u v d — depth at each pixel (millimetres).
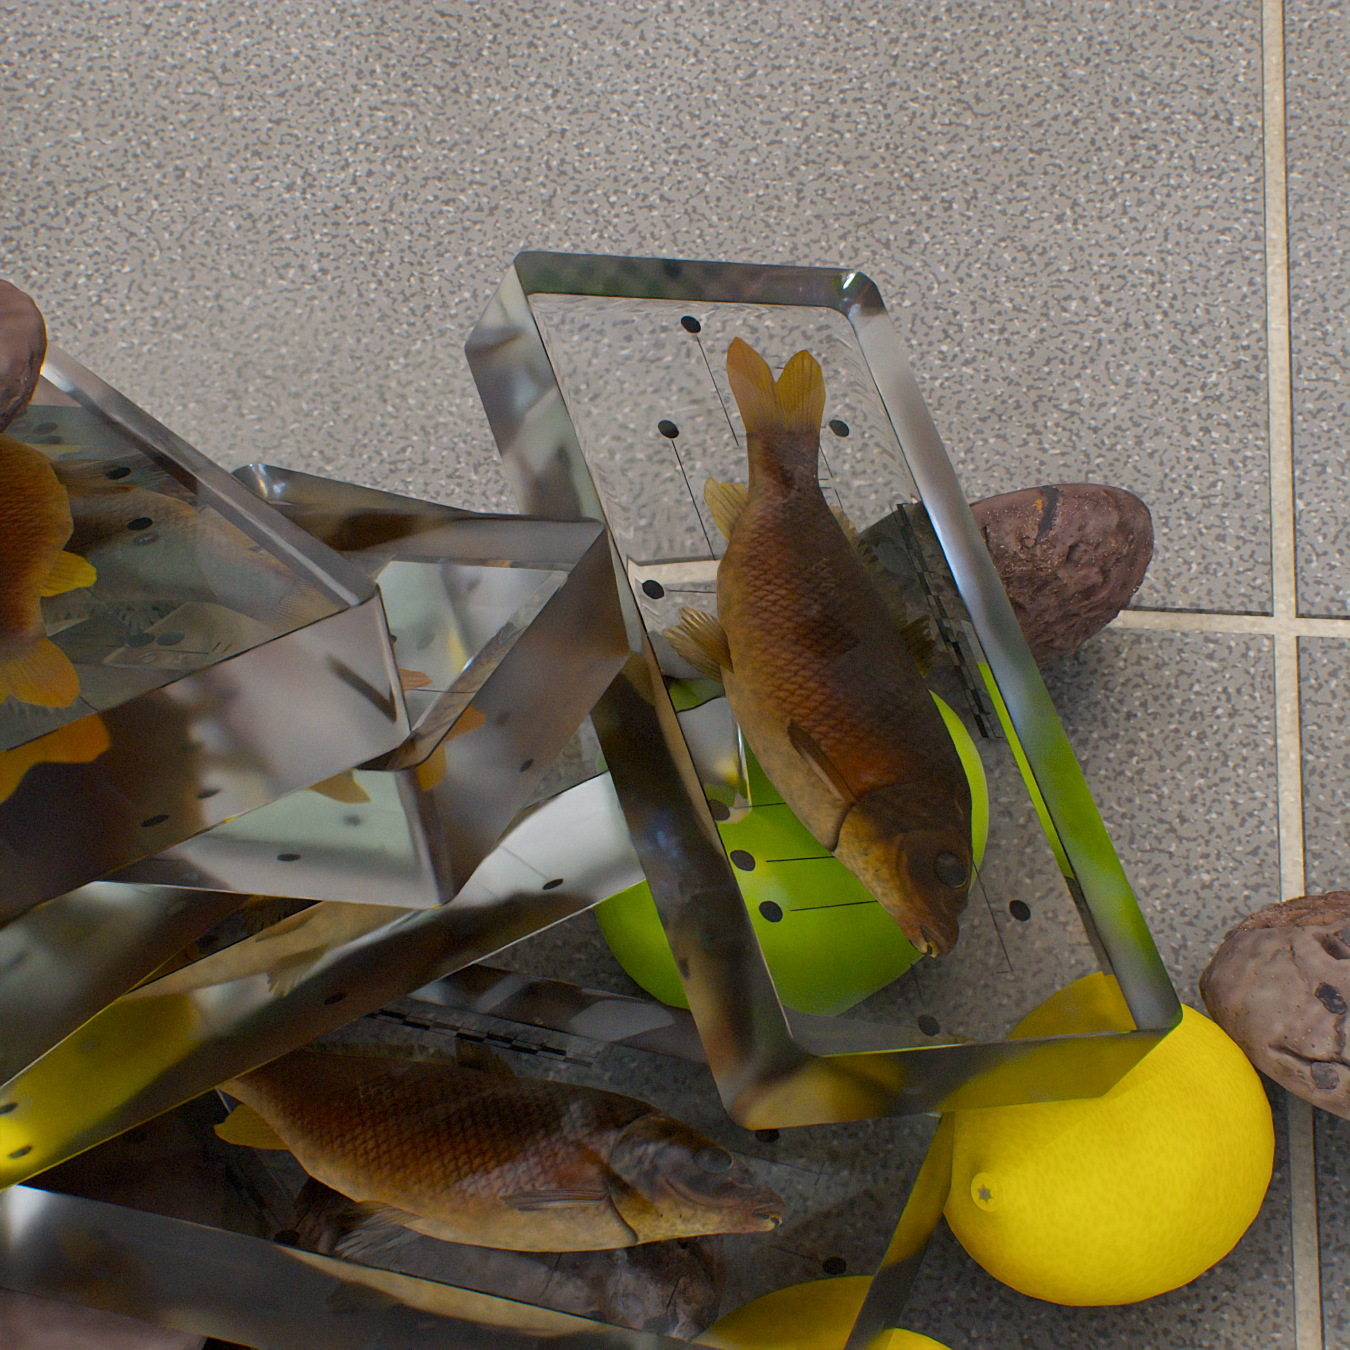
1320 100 768
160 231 755
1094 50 777
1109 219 752
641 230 753
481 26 784
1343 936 614
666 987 619
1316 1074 596
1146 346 734
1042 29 780
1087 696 688
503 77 776
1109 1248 576
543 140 766
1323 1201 631
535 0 788
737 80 775
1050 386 729
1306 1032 599
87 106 774
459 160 764
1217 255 746
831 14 784
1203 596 700
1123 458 719
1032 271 745
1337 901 632
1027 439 722
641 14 785
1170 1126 578
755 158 763
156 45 783
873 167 761
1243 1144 590
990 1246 583
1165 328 736
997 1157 576
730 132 767
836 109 770
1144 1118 576
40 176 763
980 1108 583
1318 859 668
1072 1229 574
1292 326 736
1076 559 635
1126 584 653
